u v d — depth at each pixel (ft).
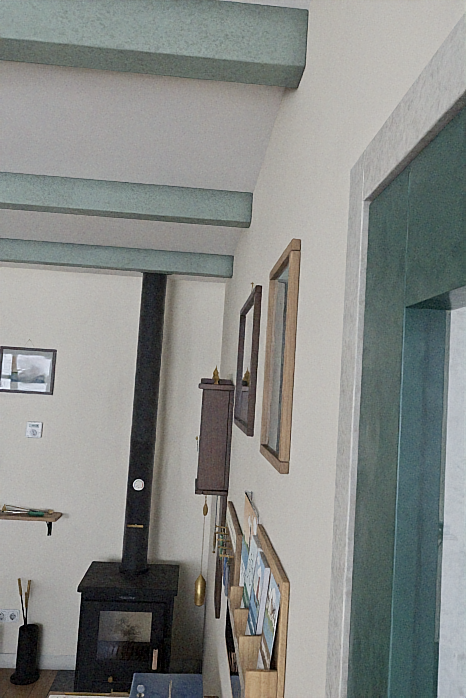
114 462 12.281
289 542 2.908
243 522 5.084
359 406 1.853
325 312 2.430
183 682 6.416
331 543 2.079
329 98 2.645
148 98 4.624
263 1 3.381
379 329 1.691
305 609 2.436
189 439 12.419
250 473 4.957
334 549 1.957
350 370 1.905
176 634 12.135
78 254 9.772
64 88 4.547
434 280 1.319
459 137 1.237
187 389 12.487
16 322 12.336
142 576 10.828
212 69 3.486
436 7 1.414
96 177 6.515
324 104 2.754
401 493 1.470
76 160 6.042
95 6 3.331
